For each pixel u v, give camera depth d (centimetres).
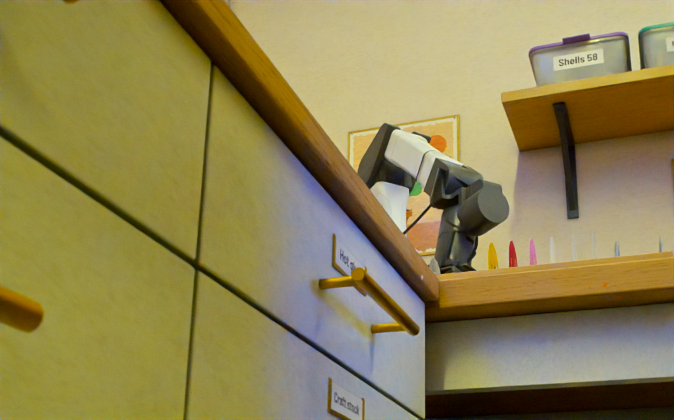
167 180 48.4
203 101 53.1
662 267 93.6
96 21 43.2
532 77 183.4
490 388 101.3
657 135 171.0
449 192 134.0
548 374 99.1
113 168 43.6
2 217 35.9
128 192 44.7
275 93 60.0
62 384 38.6
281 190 63.4
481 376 101.6
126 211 44.5
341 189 73.0
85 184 41.5
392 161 152.2
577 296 95.9
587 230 170.2
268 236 60.6
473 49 189.9
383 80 195.3
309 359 65.9
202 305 51.0
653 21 178.0
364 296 79.4
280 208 62.9
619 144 173.0
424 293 98.0
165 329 47.0
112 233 43.1
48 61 39.4
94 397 40.7
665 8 177.9
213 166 53.7
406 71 194.0
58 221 39.2
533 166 177.7
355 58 199.4
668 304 97.0
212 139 53.8
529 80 183.4
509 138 181.2
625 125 168.6
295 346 63.5
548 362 99.5
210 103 54.3
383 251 86.1
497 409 155.0
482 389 101.8
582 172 173.9
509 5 190.1
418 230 181.6
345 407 72.2
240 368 55.0
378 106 193.8
